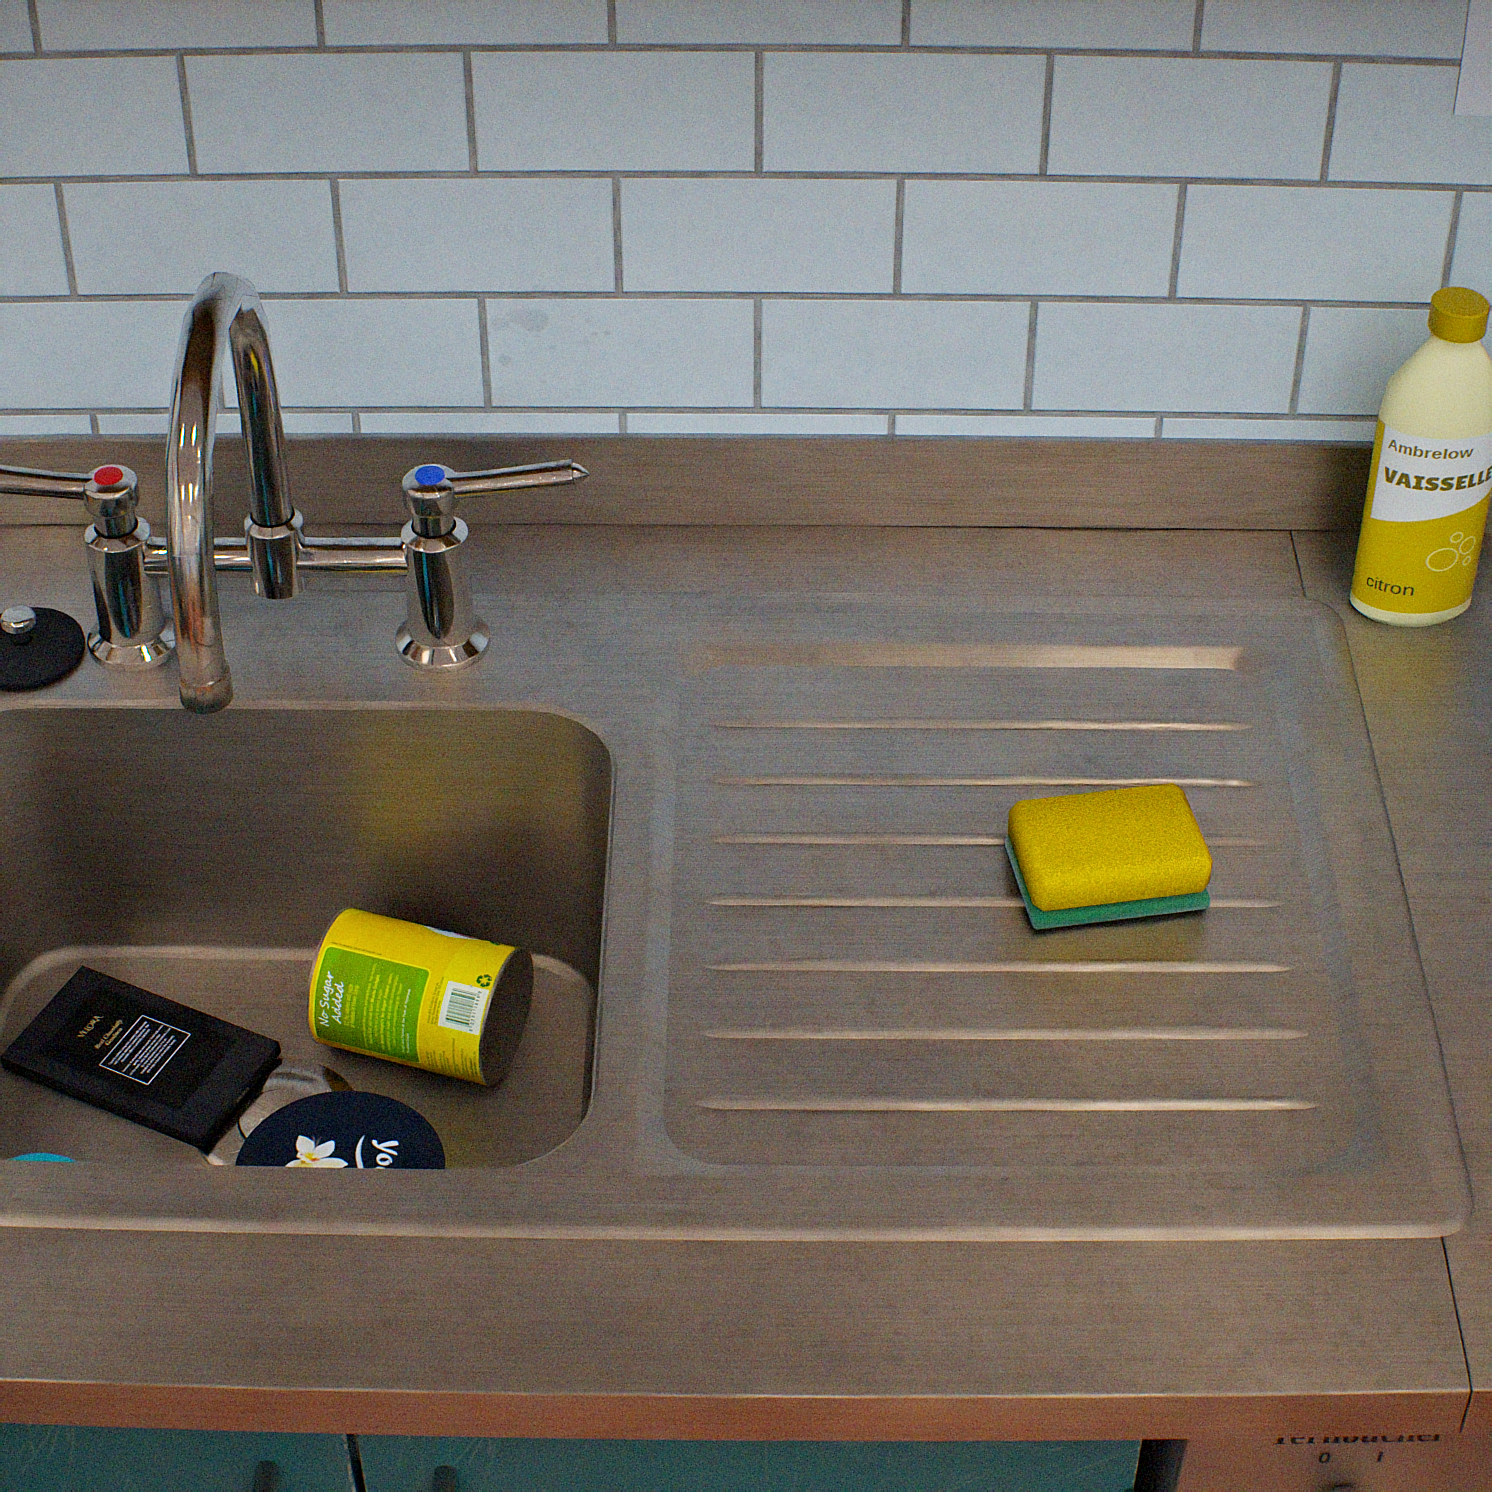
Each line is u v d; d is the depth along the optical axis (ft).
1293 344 5.243
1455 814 4.886
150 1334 4.060
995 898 4.742
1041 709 5.116
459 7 4.830
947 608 5.295
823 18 4.838
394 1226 4.202
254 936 5.415
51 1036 5.219
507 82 4.922
